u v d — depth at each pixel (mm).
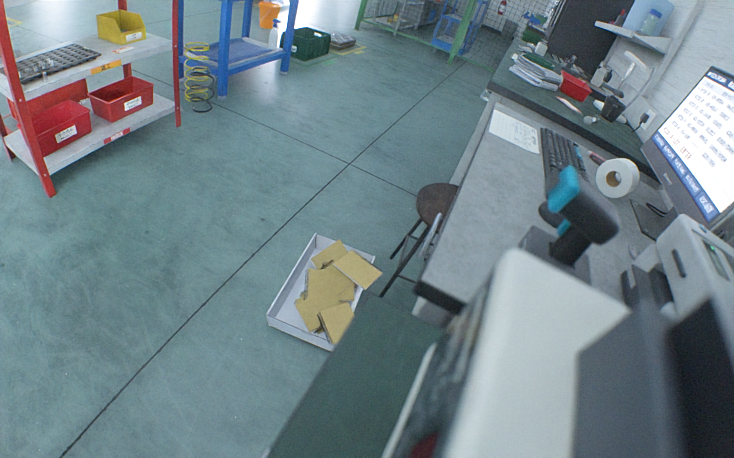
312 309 1185
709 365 102
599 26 1927
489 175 697
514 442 151
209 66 2068
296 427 311
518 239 564
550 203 416
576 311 228
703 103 653
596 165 950
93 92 1484
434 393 252
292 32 2464
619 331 165
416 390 322
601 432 136
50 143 1231
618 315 236
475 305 278
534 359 191
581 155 969
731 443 75
